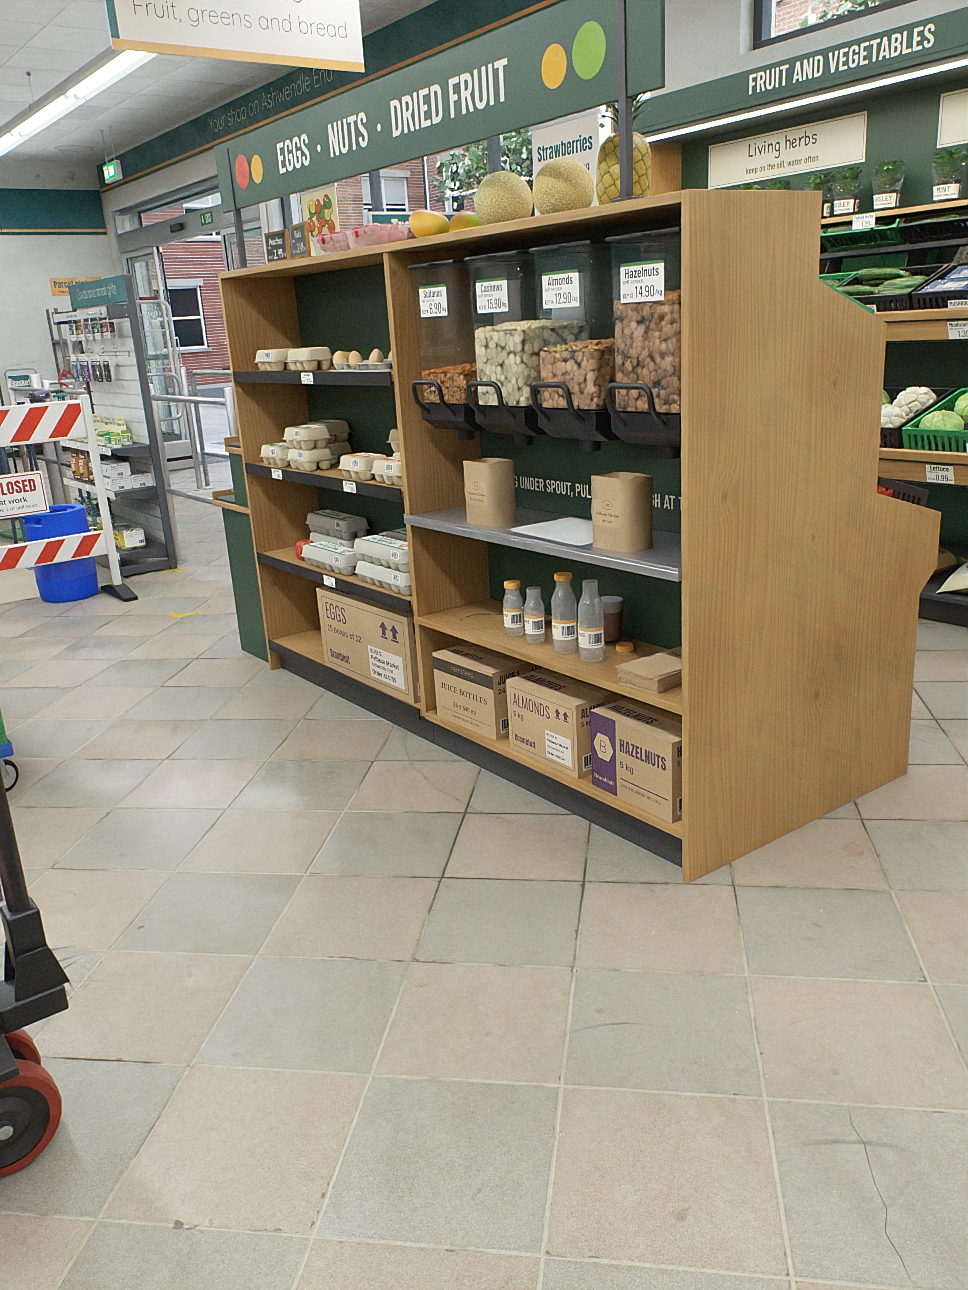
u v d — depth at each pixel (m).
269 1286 1.438
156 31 4.047
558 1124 1.688
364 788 2.944
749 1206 1.513
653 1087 1.751
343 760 3.147
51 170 11.925
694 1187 1.550
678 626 2.581
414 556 3.008
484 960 2.123
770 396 2.166
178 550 6.009
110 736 3.458
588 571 2.807
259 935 2.264
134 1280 1.462
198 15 4.125
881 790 2.734
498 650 2.756
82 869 2.603
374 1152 1.654
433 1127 1.696
